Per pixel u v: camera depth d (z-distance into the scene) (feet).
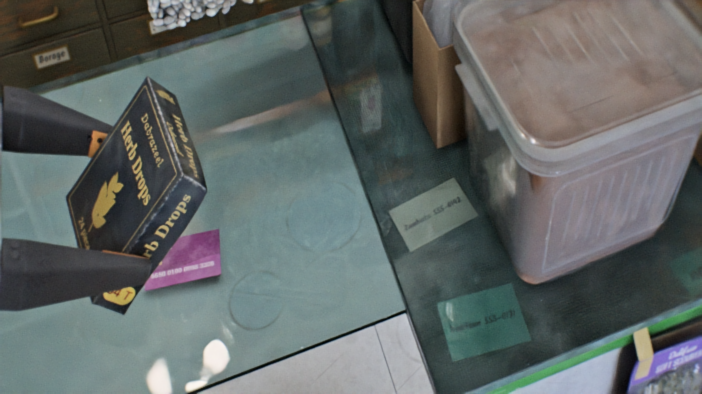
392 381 2.494
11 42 6.555
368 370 2.517
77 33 6.723
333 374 2.517
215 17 7.039
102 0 6.627
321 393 2.480
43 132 1.663
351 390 2.479
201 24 7.031
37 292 1.446
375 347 2.565
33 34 6.578
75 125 1.681
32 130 1.652
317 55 3.485
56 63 6.780
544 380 2.629
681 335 2.700
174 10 2.734
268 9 7.168
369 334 2.596
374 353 2.552
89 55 6.845
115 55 6.925
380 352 2.552
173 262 2.828
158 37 6.964
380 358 2.539
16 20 6.467
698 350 2.663
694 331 2.714
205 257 2.831
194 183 1.545
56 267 1.438
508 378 2.471
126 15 6.758
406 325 2.606
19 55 6.639
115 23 6.770
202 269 2.800
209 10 2.760
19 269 1.397
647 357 2.579
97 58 6.885
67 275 1.459
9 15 6.425
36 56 6.685
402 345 2.562
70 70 6.864
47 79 6.840
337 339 2.616
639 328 2.564
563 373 2.645
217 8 2.773
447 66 2.861
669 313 2.574
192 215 1.589
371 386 2.482
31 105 1.638
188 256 2.839
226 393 2.504
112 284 1.537
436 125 3.008
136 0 6.709
